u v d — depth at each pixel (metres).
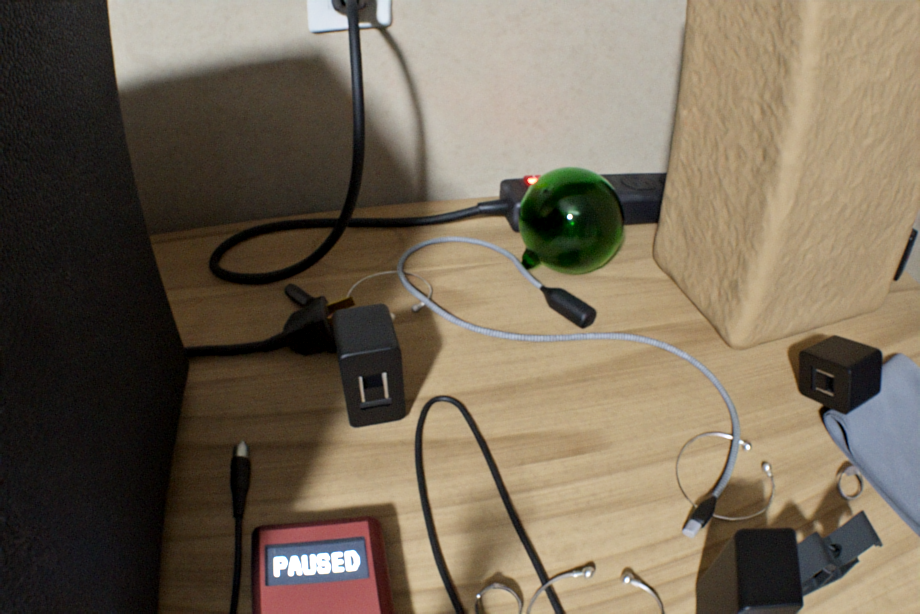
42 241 0.156
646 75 0.507
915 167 0.304
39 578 0.118
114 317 0.219
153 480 0.236
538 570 0.241
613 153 0.554
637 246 0.470
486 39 0.465
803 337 0.372
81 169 0.188
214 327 0.385
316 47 0.443
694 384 0.338
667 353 0.362
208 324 0.388
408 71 0.471
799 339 0.370
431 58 0.468
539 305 0.404
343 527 0.243
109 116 0.215
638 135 0.546
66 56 0.164
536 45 0.475
